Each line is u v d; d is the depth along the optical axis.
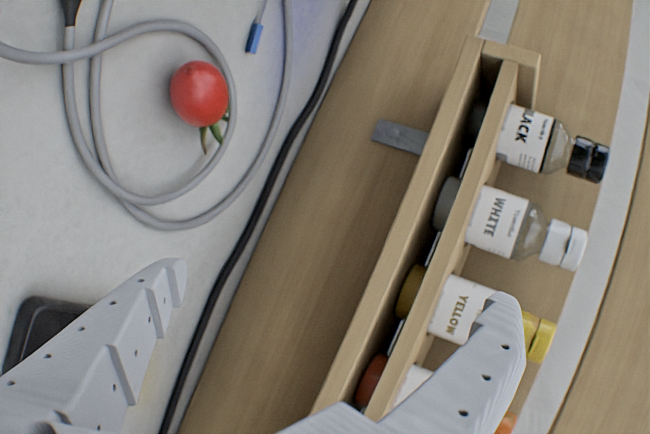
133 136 0.232
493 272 0.320
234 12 0.266
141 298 0.097
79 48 0.184
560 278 0.304
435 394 0.074
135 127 0.231
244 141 0.322
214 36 0.259
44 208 0.195
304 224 0.369
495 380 0.077
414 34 0.386
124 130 0.225
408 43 0.385
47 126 0.183
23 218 0.185
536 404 0.469
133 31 0.199
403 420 0.069
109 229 0.237
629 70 0.529
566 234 0.263
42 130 0.181
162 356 0.312
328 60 0.376
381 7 0.403
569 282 0.302
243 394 0.347
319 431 0.053
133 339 0.091
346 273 0.350
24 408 0.061
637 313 0.280
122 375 0.085
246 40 0.285
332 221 0.363
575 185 0.317
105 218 0.232
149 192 0.257
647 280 0.284
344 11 0.370
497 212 0.273
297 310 0.353
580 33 0.343
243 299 0.367
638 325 0.278
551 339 0.250
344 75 0.394
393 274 0.261
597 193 0.310
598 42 0.337
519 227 0.267
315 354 0.340
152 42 0.221
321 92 0.378
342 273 0.351
